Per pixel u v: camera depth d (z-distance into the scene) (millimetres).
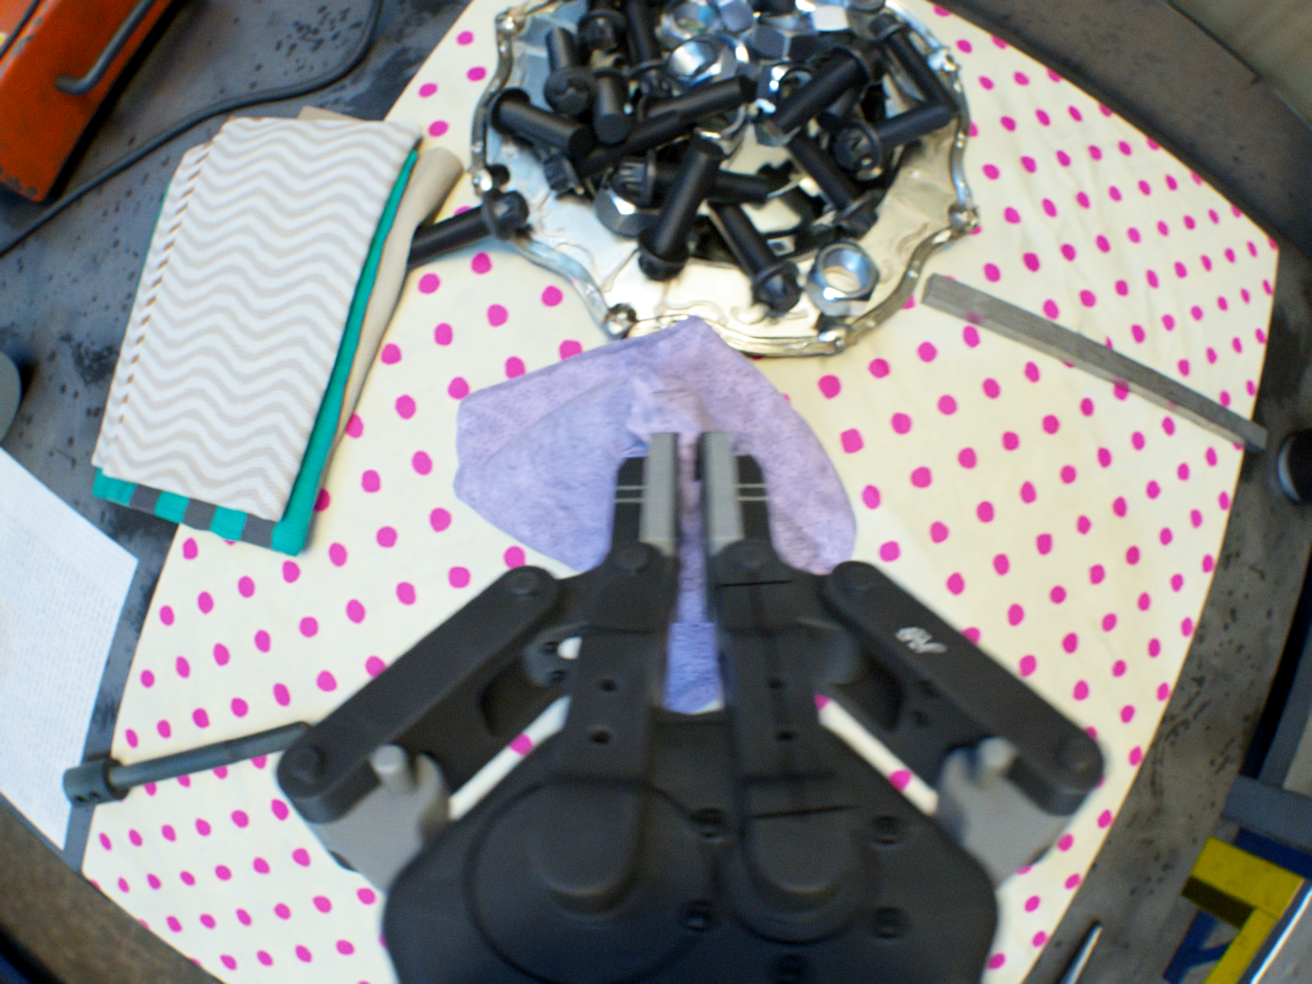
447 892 88
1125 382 368
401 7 391
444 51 388
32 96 306
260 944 344
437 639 122
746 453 180
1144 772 361
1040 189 387
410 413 370
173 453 343
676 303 363
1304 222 366
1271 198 372
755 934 82
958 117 374
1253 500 376
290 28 390
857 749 105
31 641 355
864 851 90
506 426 361
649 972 79
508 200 338
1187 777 361
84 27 315
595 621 124
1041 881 355
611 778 95
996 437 375
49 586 358
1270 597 371
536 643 130
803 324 364
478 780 356
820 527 356
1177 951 1196
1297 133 308
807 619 129
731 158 383
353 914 348
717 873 90
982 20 398
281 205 356
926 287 373
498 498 329
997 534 370
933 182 372
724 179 346
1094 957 351
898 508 371
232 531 340
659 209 352
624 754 99
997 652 365
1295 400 382
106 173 374
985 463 373
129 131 383
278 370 348
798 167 360
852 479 371
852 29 355
